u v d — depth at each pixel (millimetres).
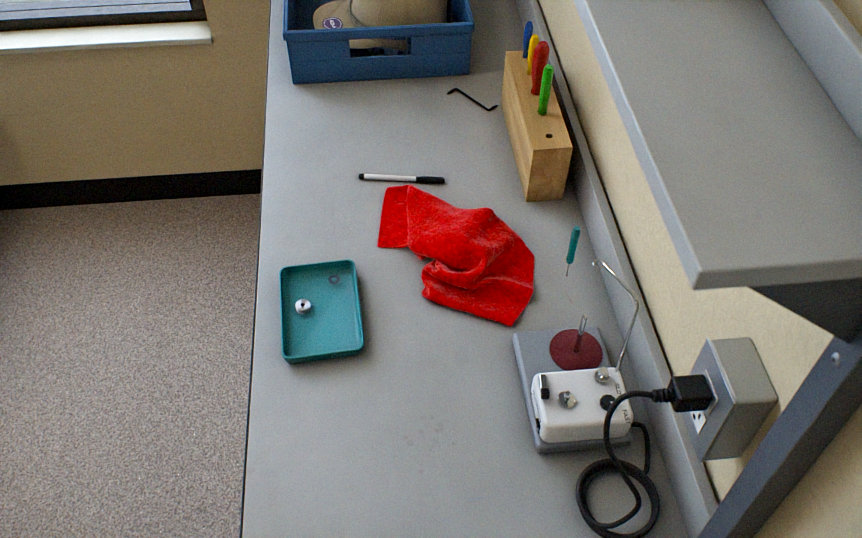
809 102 532
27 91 2095
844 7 570
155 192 2405
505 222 1212
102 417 1936
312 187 1260
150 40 2009
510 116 1320
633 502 918
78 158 2282
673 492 927
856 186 478
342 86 1435
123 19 2045
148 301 2172
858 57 502
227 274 2237
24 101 2118
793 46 576
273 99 1408
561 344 1033
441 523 899
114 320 2129
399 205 1227
